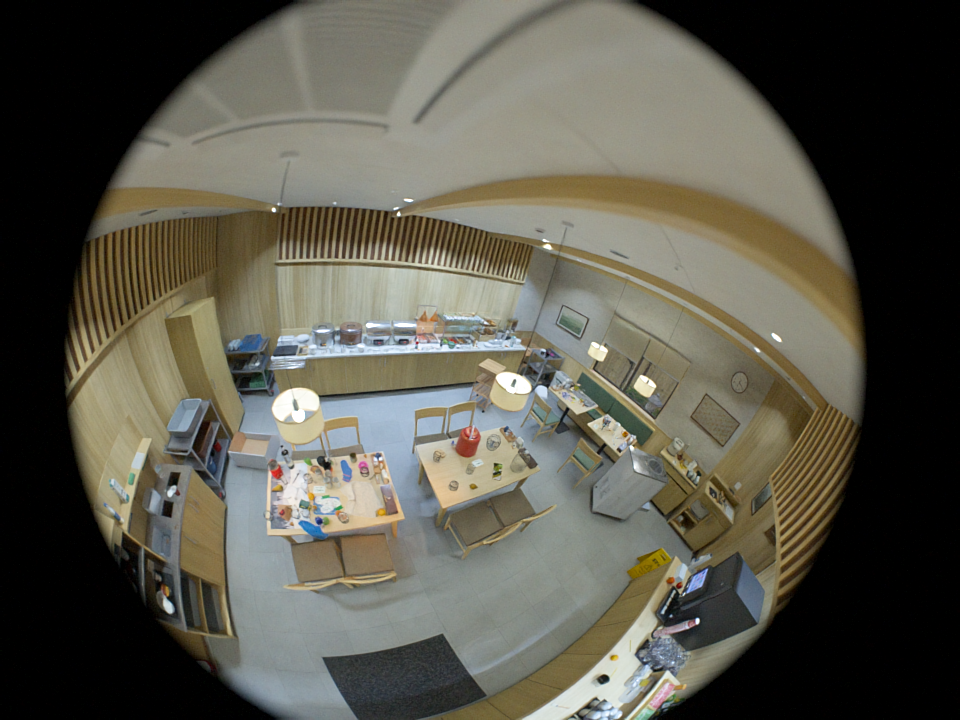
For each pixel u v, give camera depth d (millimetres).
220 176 392
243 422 2381
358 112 260
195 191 375
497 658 877
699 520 1798
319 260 2808
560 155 410
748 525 842
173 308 1077
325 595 1126
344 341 3282
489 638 1090
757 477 1175
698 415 2405
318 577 1052
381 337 3588
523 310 5255
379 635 946
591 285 4227
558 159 437
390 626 1064
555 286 5093
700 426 2358
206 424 1522
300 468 1639
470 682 610
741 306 630
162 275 743
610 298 3878
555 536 2231
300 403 1225
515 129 343
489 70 135
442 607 1358
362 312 3645
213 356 1687
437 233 3458
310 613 888
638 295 3338
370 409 3526
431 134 408
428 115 301
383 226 3018
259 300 2618
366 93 191
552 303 5234
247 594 679
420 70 147
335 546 1452
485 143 457
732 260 357
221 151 209
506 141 418
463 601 1447
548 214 1167
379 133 378
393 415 3551
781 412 982
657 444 3067
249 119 136
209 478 1338
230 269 2088
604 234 1098
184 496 674
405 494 2442
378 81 160
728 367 1943
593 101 159
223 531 1031
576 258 3596
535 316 5538
